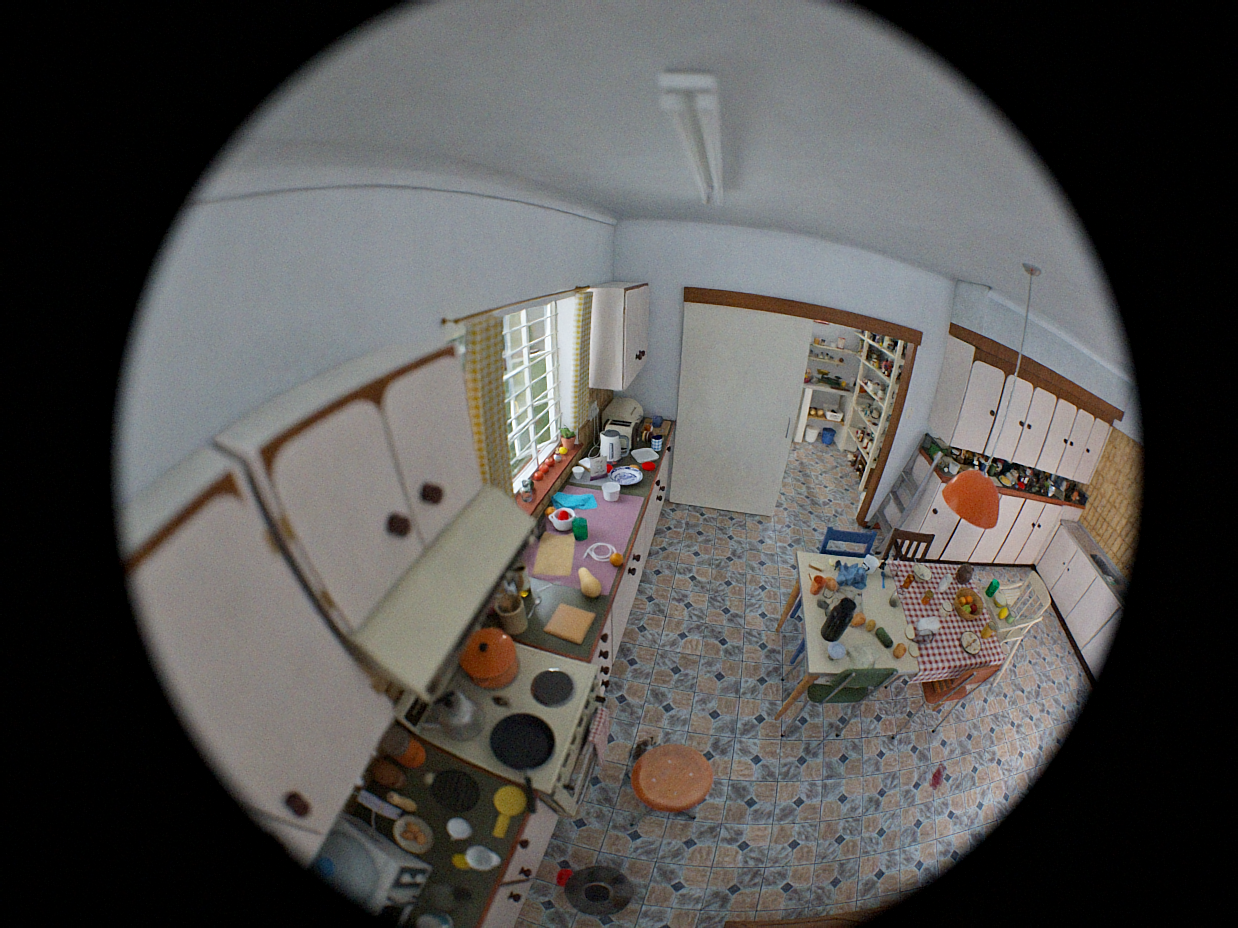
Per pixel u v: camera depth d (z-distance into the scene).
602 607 1.704
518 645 1.489
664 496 3.856
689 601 2.835
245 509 0.344
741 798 1.464
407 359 0.749
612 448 2.761
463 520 0.929
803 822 1.239
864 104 0.344
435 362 0.780
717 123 0.580
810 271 2.593
